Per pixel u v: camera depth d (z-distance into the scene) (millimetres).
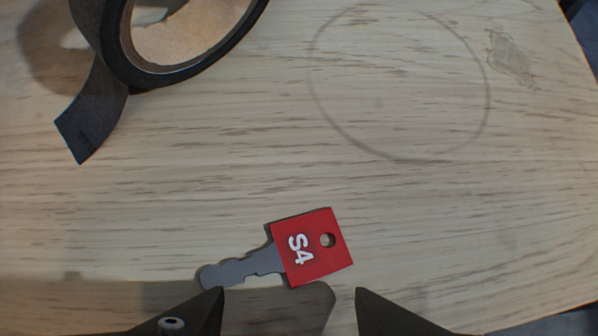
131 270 135
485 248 147
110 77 145
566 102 177
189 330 90
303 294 137
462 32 186
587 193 159
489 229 150
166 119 158
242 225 144
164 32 158
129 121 156
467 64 179
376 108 166
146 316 130
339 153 157
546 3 204
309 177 153
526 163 162
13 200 140
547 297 141
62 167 147
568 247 149
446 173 157
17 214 138
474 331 135
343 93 167
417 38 182
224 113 160
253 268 137
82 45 169
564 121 173
